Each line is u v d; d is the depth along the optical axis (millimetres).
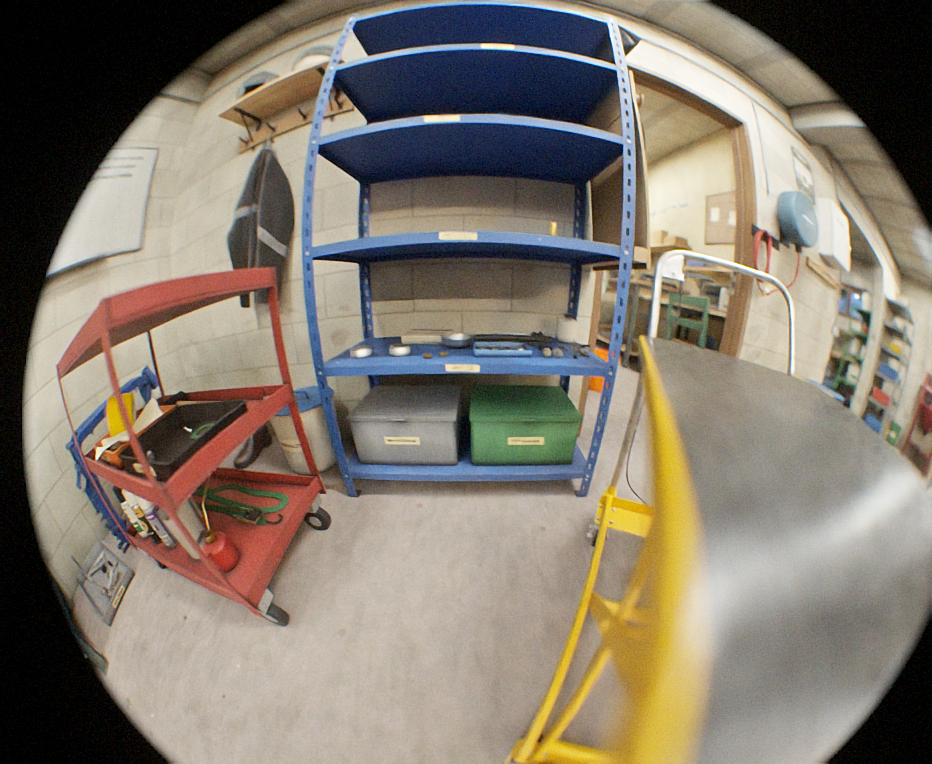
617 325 718
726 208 1487
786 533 75
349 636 503
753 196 781
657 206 2483
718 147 1220
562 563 751
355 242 574
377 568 700
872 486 82
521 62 365
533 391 1090
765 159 612
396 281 1015
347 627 524
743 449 136
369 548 760
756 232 881
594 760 199
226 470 714
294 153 649
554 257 1001
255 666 343
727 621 51
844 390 2407
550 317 1127
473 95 564
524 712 382
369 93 455
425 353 795
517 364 762
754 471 115
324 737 255
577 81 434
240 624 426
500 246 836
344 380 1195
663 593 77
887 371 1063
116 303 104
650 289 2326
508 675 463
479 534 847
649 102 1106
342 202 823
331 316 1052
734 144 696
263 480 739
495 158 704
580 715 365
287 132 572
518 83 485
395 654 485
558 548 801
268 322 1020
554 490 1045
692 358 370
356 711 338
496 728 348
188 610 372
